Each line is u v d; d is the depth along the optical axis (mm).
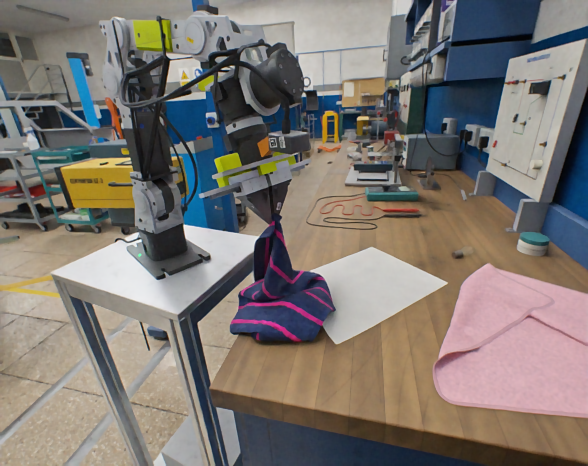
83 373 1560
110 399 806
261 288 531
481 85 1344
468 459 346
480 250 728
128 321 1920
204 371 596
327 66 9040
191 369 559
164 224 665
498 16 934
